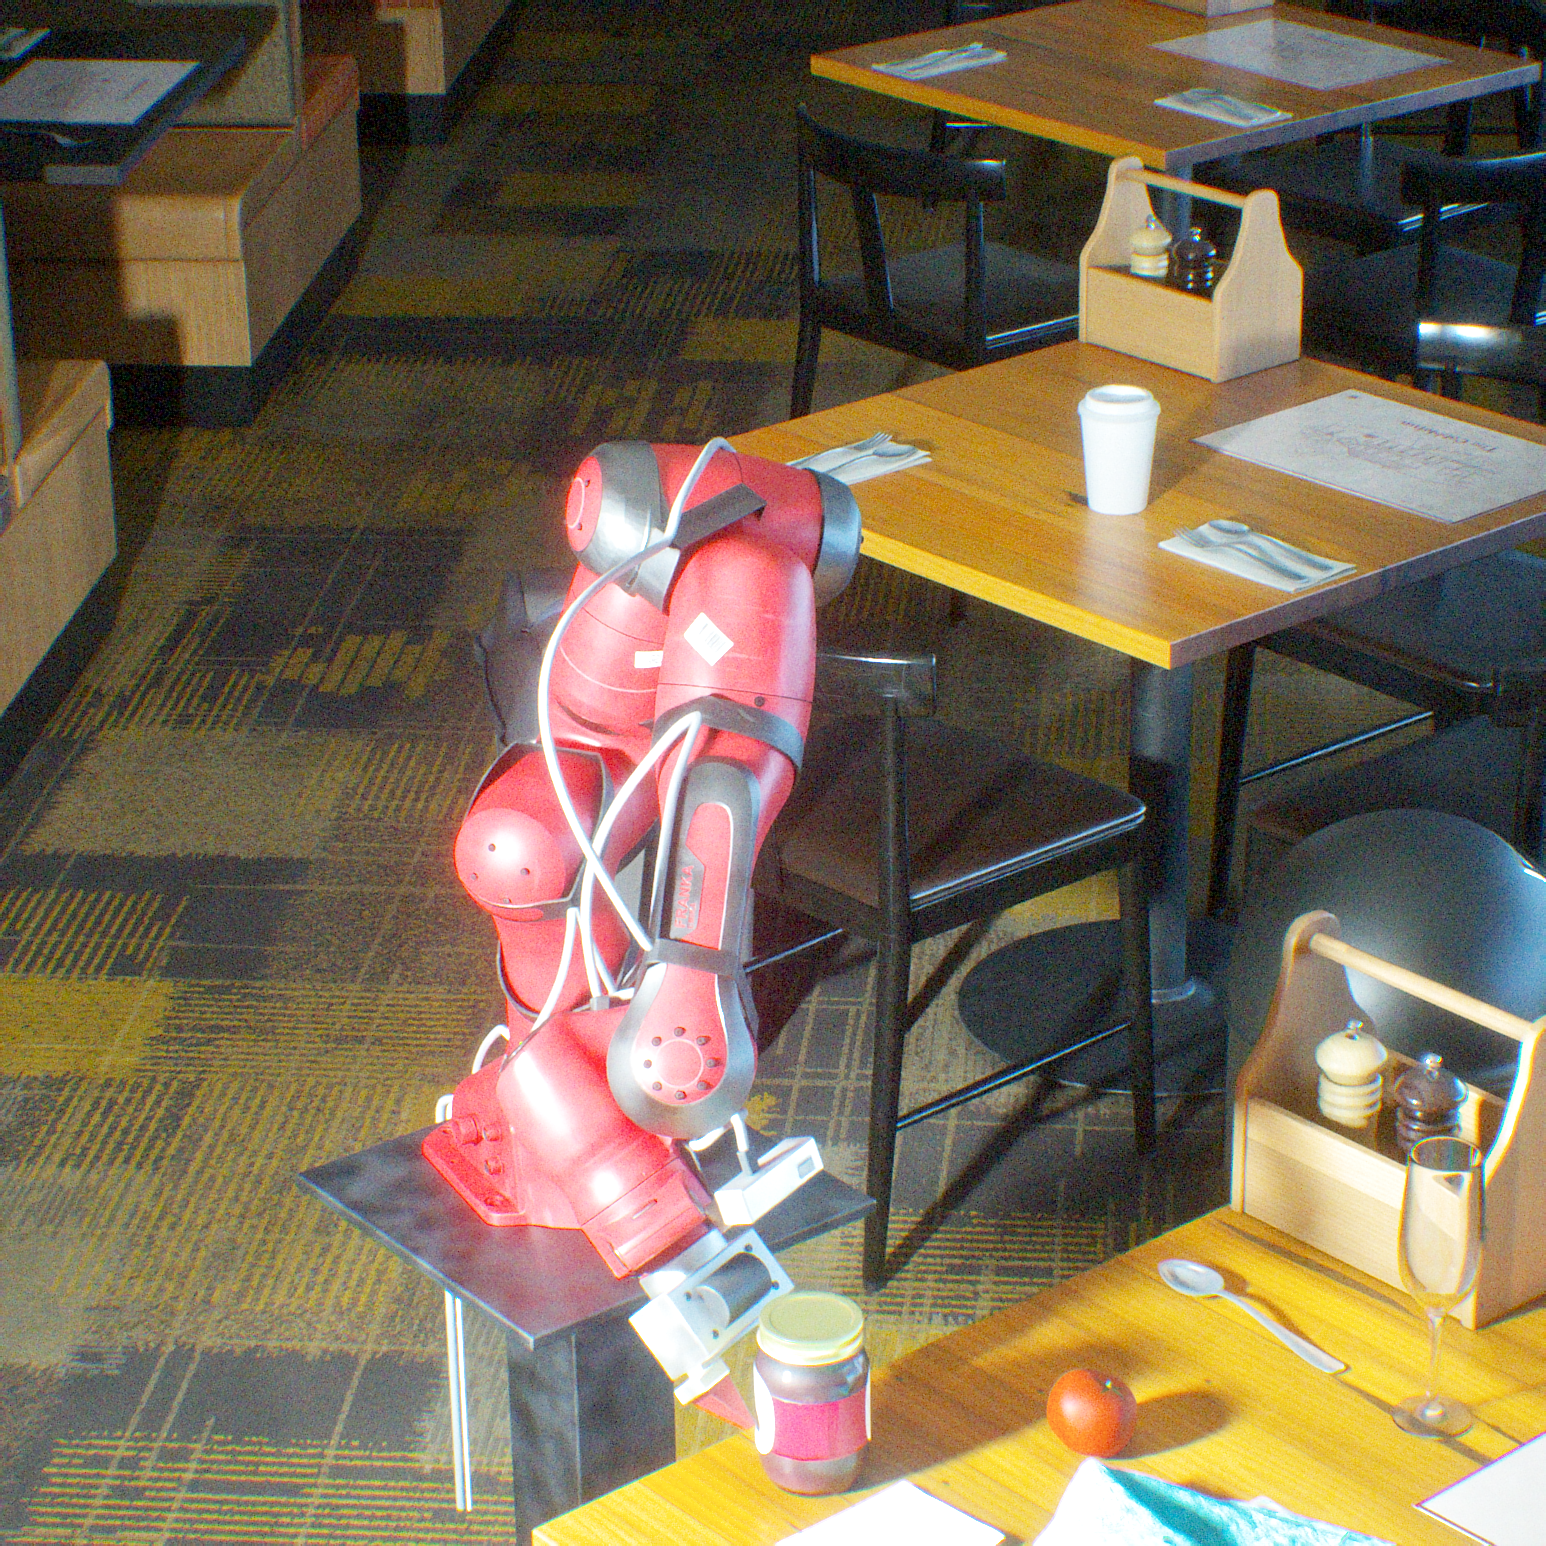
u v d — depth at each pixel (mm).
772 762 2876
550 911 3143
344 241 8264
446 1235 3293
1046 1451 2943
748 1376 4448
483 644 5161
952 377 5257
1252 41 6924
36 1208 4817
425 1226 3307
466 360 7833
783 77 9873
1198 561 4620
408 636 6501
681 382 7685
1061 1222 4746
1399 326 6367
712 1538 2848
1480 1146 3226
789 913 5530
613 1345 3368
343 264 8259
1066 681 6279
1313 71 6722
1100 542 4683
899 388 7629
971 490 4855
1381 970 3157
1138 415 4713
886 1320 4551
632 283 8290
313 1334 4544
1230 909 5518
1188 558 4630
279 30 7625
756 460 3000
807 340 6663
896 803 4422
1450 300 6481
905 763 4415
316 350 7908
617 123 9490
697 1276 2889
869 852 4576
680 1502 2890
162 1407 4410
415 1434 4352
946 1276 4637
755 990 5316
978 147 9235
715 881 2828
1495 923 3864
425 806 5881
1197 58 6827
